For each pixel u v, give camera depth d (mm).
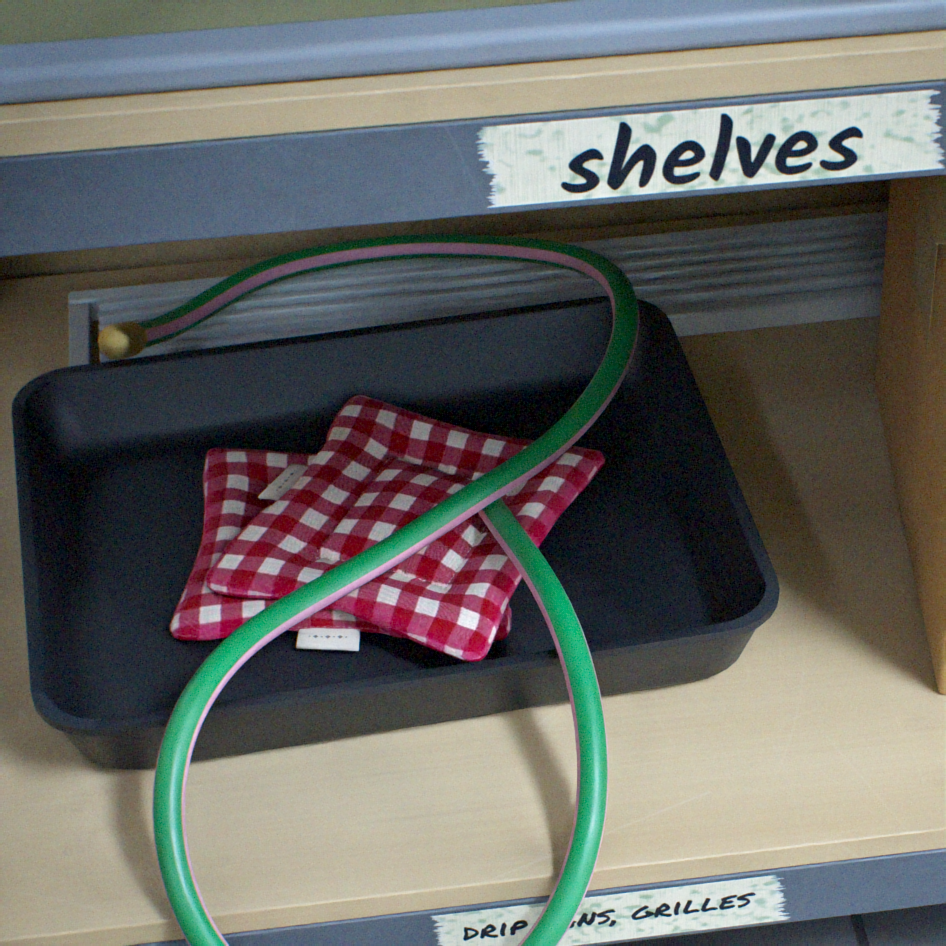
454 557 1058
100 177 715
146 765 987
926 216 999
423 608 1026
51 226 724
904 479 1091
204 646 1045
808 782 990
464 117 722
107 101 708
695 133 736
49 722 960
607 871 956
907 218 1054
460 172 733
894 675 1036
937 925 1090
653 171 743
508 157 732
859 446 1153
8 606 1070
